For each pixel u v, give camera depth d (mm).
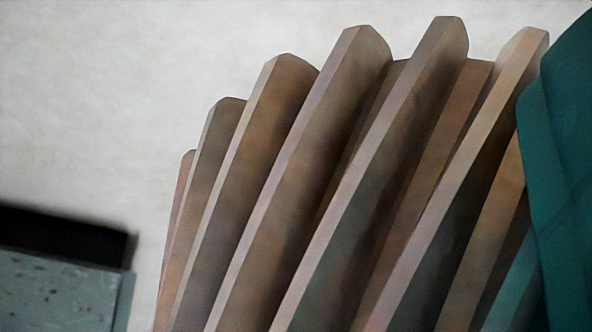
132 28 1561
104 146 1752
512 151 101
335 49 105
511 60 102
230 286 93
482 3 1476
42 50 1608
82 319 1743
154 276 2003
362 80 105
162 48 1585
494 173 97
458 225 91
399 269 86
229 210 102
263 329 92
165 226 1892
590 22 85
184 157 117
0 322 1712
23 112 1709
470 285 91
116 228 1907
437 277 88
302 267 89
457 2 1478
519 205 95
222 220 101
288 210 97
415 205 97
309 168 99
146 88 1648
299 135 100
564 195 75
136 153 1758
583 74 81
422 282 87
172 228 114
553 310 68
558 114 80
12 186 1846
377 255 94
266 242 95
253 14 1524
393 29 1522
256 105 106
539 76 89
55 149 1767
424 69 101
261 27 1540
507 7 1477
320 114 101
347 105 103
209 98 1652
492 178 97
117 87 1652
